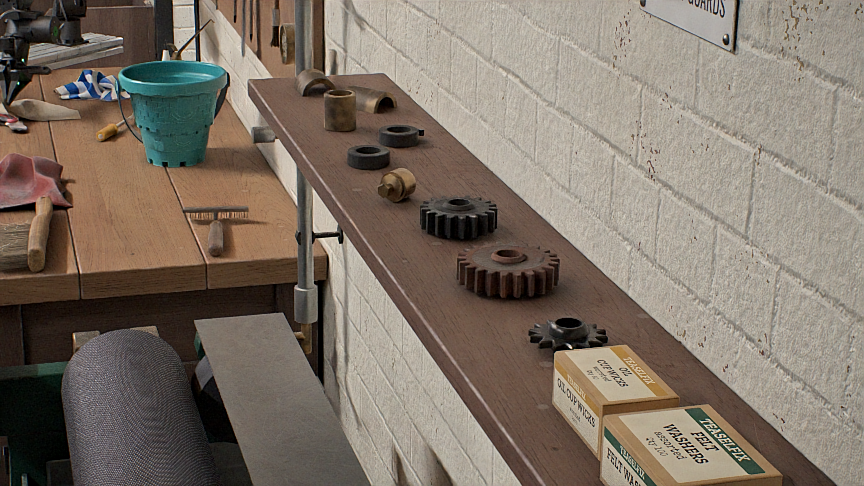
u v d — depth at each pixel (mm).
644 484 1021
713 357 1286
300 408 1920
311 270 2662
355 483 1740
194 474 1787
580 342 1296
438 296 1432
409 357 2273
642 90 1387
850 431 1084
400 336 2316
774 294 1176
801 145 1120
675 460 1021
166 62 3357
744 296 1224
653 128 1369
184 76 3359
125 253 2764
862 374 1063
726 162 1237
